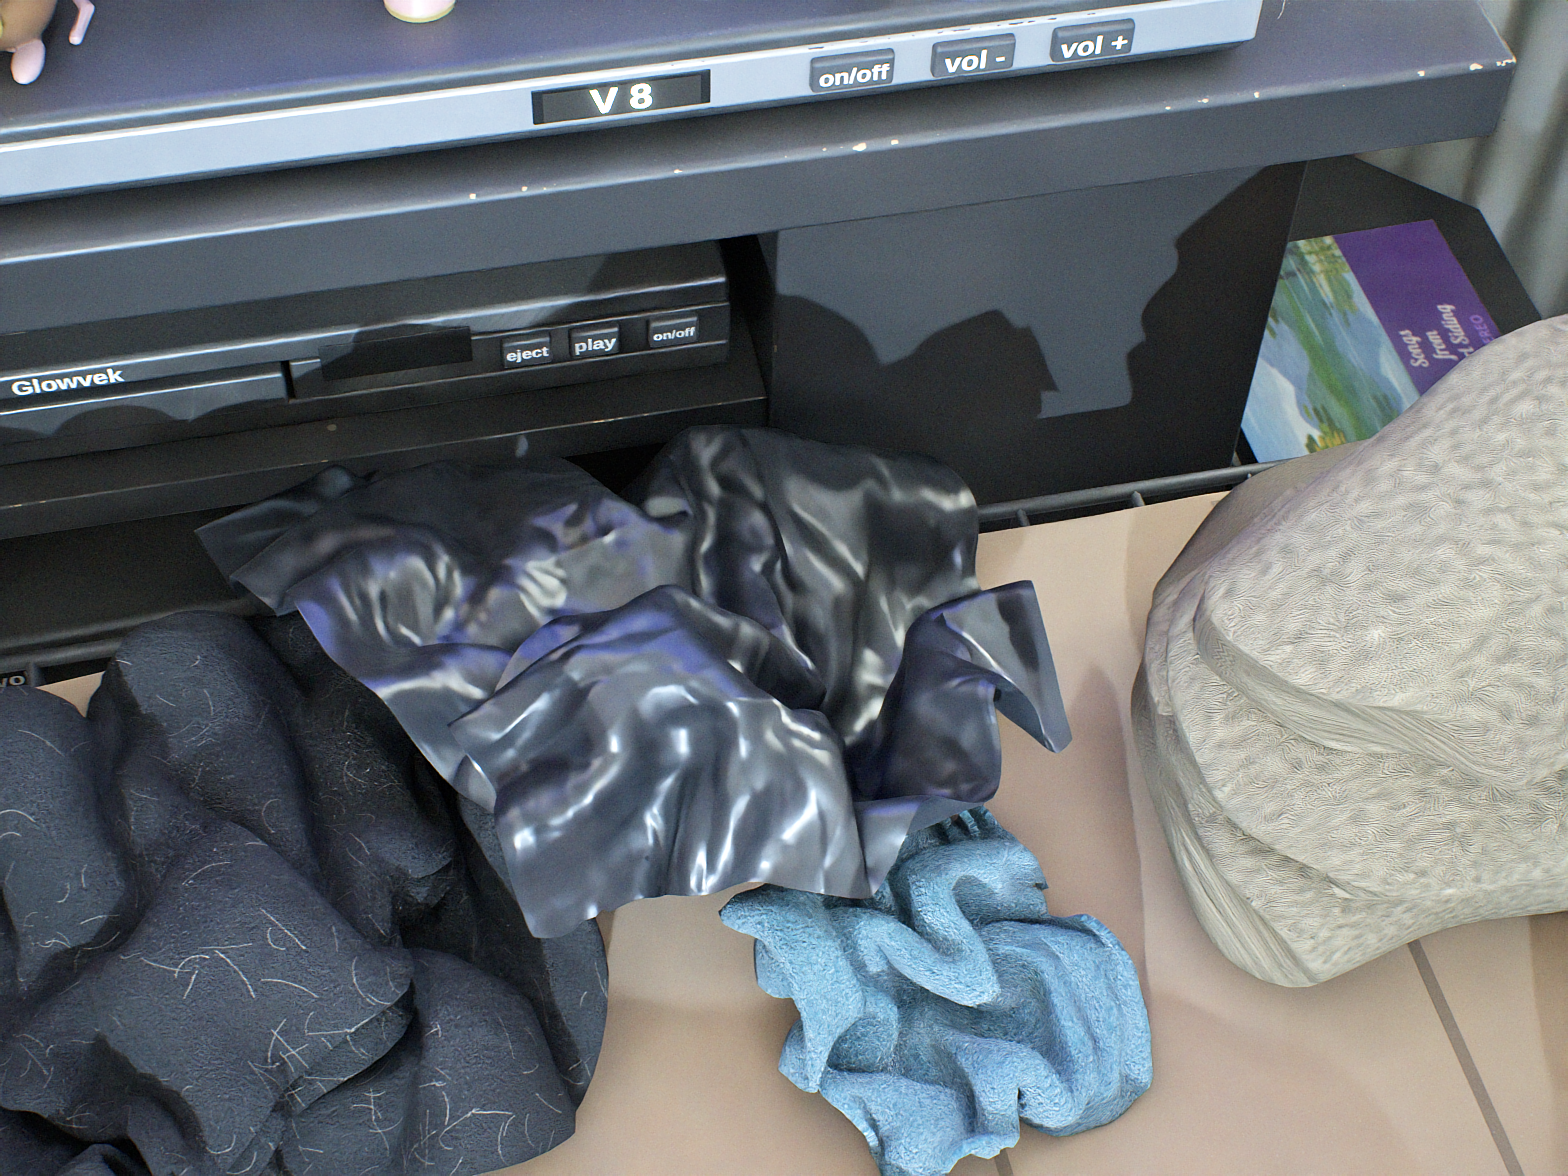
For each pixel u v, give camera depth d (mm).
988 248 813
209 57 663
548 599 724
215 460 828
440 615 722
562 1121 667
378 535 729
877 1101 676
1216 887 719
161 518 933
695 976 725
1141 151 720
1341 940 693
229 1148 625
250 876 656
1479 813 673
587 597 729
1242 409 907
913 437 879
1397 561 651
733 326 873
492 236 691
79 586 912
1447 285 1042
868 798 724
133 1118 632
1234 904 715
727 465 773
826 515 780
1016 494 917
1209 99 711
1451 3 740
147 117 653
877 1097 676
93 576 915
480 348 824
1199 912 722
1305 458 773
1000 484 911
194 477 823
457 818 730
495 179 683
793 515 775
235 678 712
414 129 673
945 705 693
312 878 687
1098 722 785
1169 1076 708
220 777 696
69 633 899
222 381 806
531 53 667
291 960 646
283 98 658
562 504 742
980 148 705
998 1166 689
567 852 666
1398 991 727
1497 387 665
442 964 672
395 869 683
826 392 851
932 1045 703
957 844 723
